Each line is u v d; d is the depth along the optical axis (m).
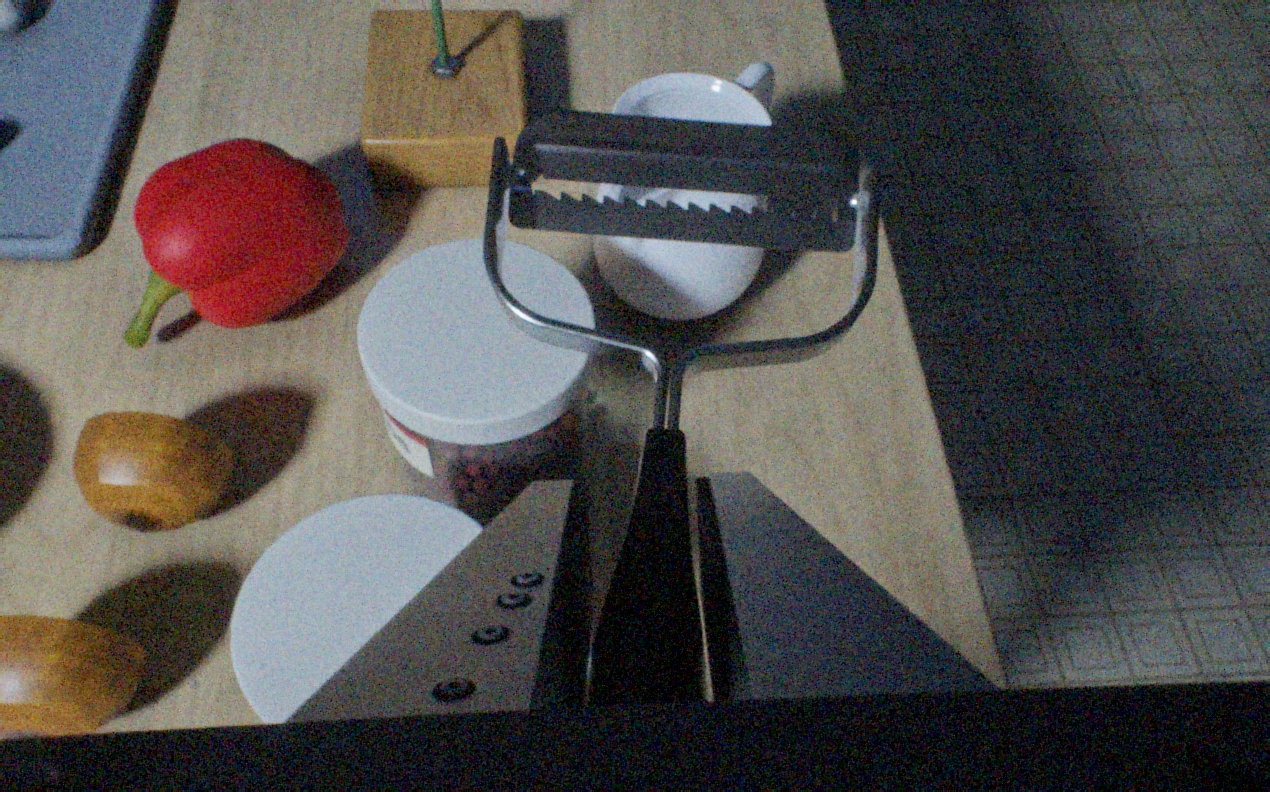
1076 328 1.479
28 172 0.544
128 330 0.478
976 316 1.482
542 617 0.116
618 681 0.142
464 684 0.102
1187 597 1.269
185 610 0.430
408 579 0.339
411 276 0.405
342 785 0.055
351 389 0.490
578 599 0.134
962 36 1.802
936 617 0.443
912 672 0.101
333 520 0.349
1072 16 1.841
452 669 0.106
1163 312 1.501
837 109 0.606
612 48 0.625
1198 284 1.531
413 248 0.537
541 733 0.058
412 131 0.533
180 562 0.441
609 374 0.501
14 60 0.586
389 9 0.633
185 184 0.458
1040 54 1.785
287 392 0.488
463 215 0.550
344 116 0.584
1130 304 1.506
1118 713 0.058
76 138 0.558
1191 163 1.662
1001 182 1.623
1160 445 1.382
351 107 0.588
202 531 0.449
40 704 0.364
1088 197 1.614
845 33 1.793
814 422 0.492
